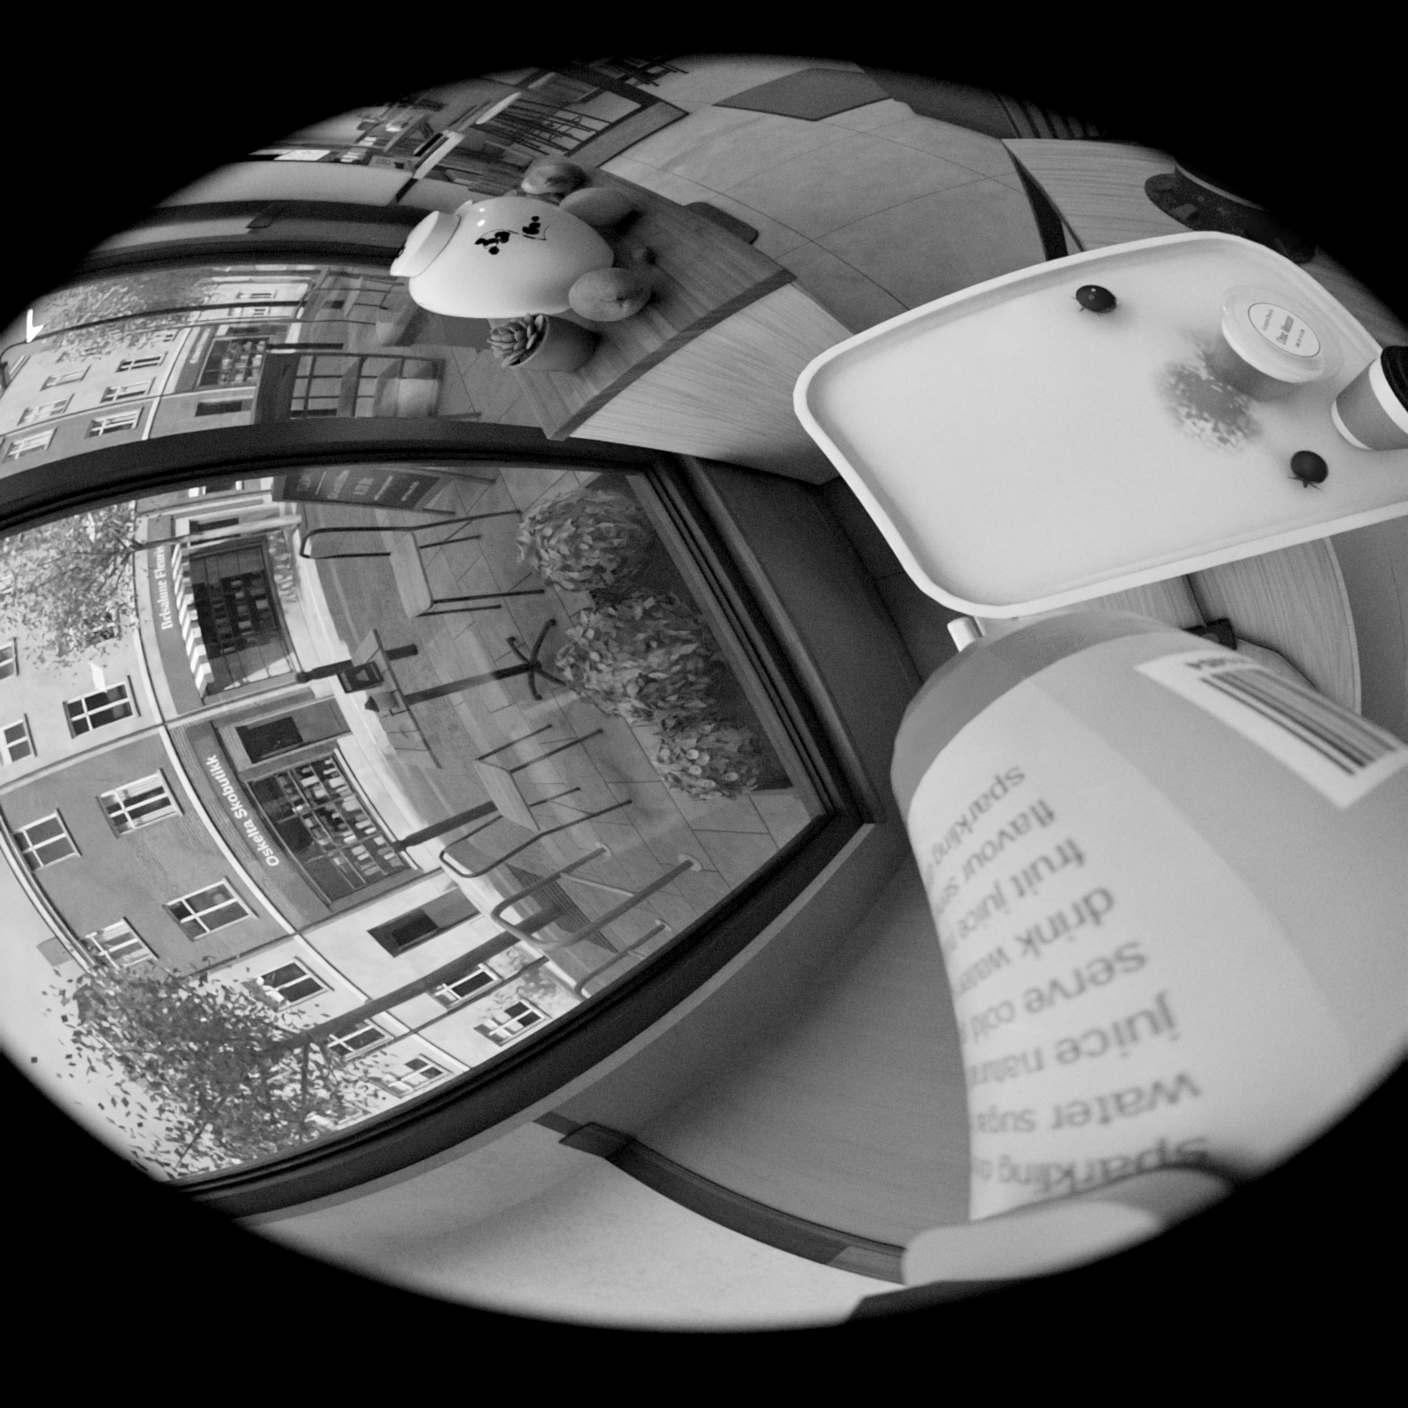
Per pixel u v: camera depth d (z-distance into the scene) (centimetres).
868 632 89.2
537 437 46.8
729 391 42.2
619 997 36.4
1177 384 11.3
